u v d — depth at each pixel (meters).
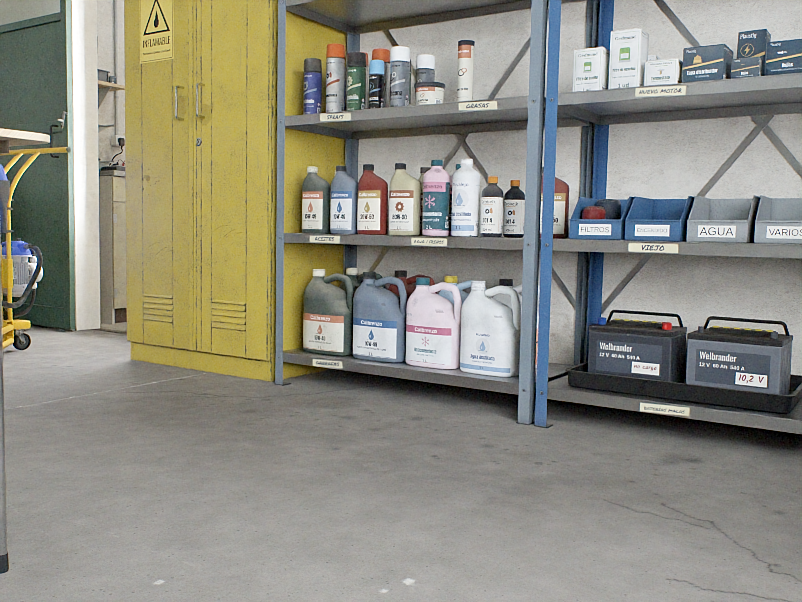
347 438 2.155
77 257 4.251
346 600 1.206
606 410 2.571
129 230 3.293
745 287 2.418
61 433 2.146
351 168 3.189
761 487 1.801
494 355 2.461
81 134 4.225
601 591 1.255
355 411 2.482
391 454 2.008
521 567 1.339
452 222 2.519
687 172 2.491
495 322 2.456
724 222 2.058
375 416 2.420
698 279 2.492
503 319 2.458
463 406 2.586
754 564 1.372
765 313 2.391
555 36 2.233
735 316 2.438
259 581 1.265
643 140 2.561
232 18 2.907
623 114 2.574
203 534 1.456
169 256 3.168
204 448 2.028
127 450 1.995
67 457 1.924
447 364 2.572
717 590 1.267
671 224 2.131
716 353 2.176
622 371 2.317
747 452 2.096
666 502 1.685
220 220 3.000
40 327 4.382
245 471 1.841
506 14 2.797
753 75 2.006
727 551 1.426
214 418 2.352
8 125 4.444
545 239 2.285
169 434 2.159
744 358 2.137
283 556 1.365
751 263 2.404
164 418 2.339
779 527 1.551
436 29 2.955
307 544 1.419
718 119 2.432
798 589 1.277
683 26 2.467
